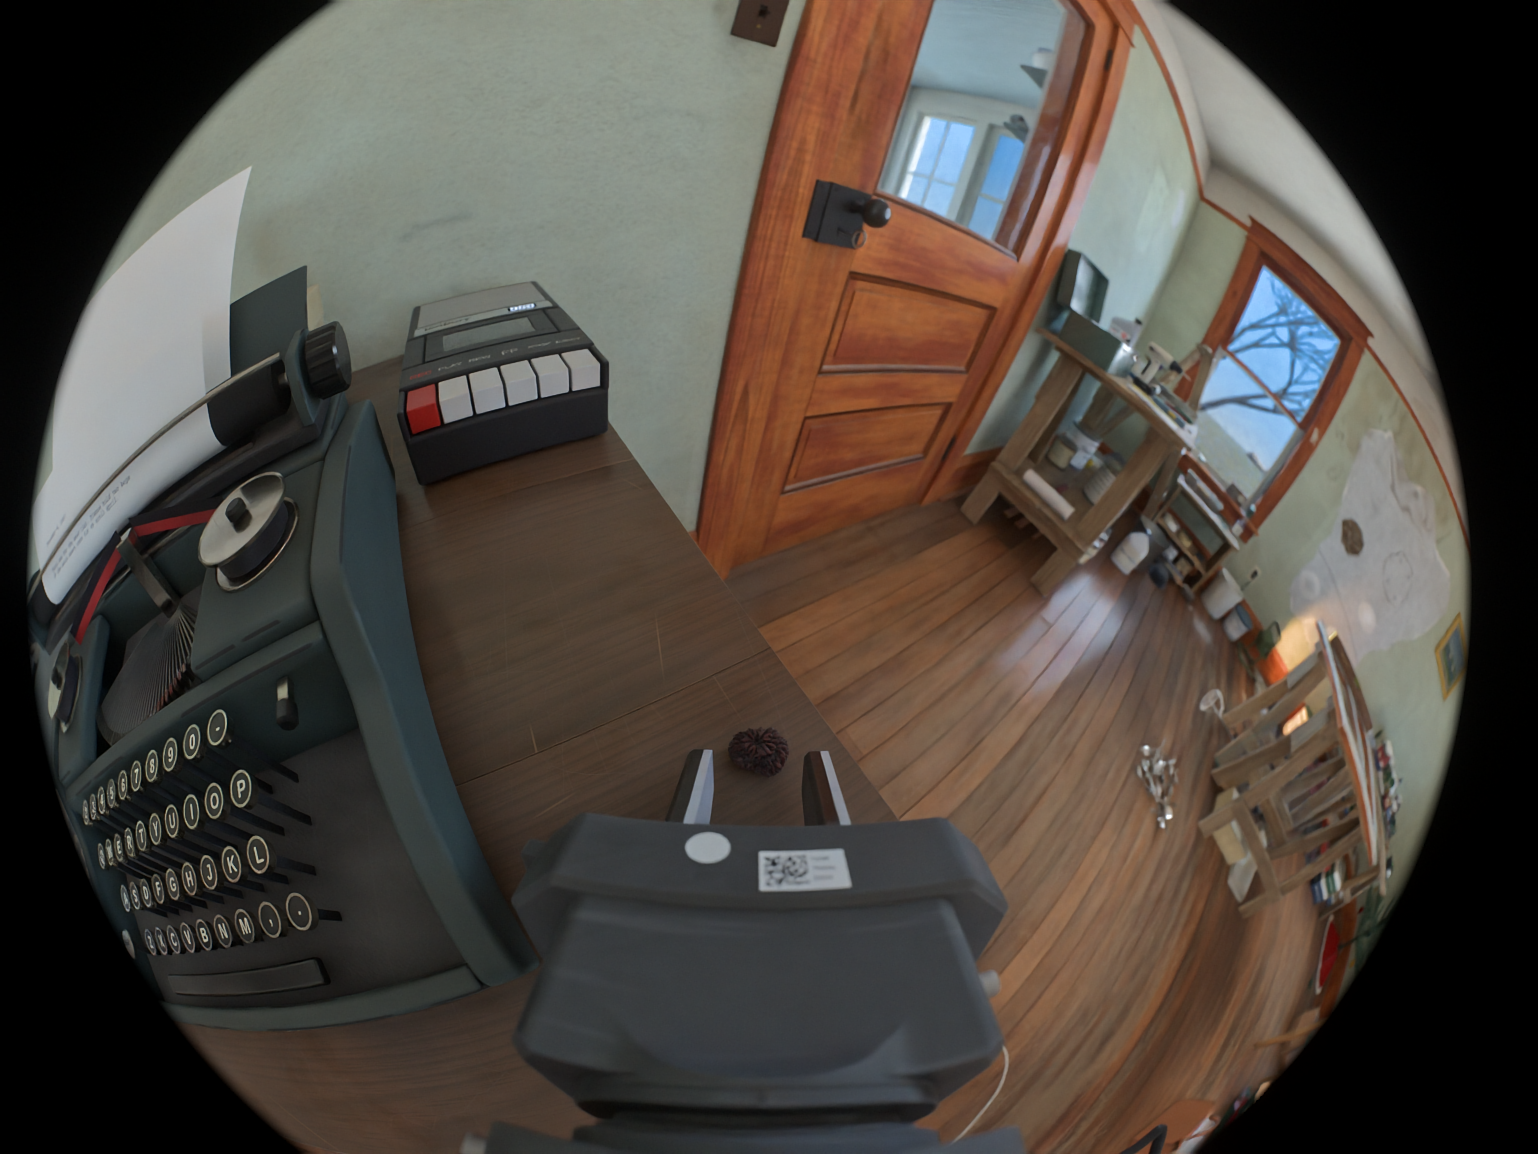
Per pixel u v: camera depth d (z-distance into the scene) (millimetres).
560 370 242
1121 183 677
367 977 72
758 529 1157
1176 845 849
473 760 154
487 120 226
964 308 910
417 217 275
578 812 153
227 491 106
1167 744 1113
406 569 202
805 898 74
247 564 88
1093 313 1134
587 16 155
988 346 1076
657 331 590
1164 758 1071
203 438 81
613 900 73
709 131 364
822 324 741
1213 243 998
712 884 77
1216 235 941
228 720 71
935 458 1429
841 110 375
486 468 262
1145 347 1821
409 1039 68
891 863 81
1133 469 1080
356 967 73
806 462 1064
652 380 655
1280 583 1401
